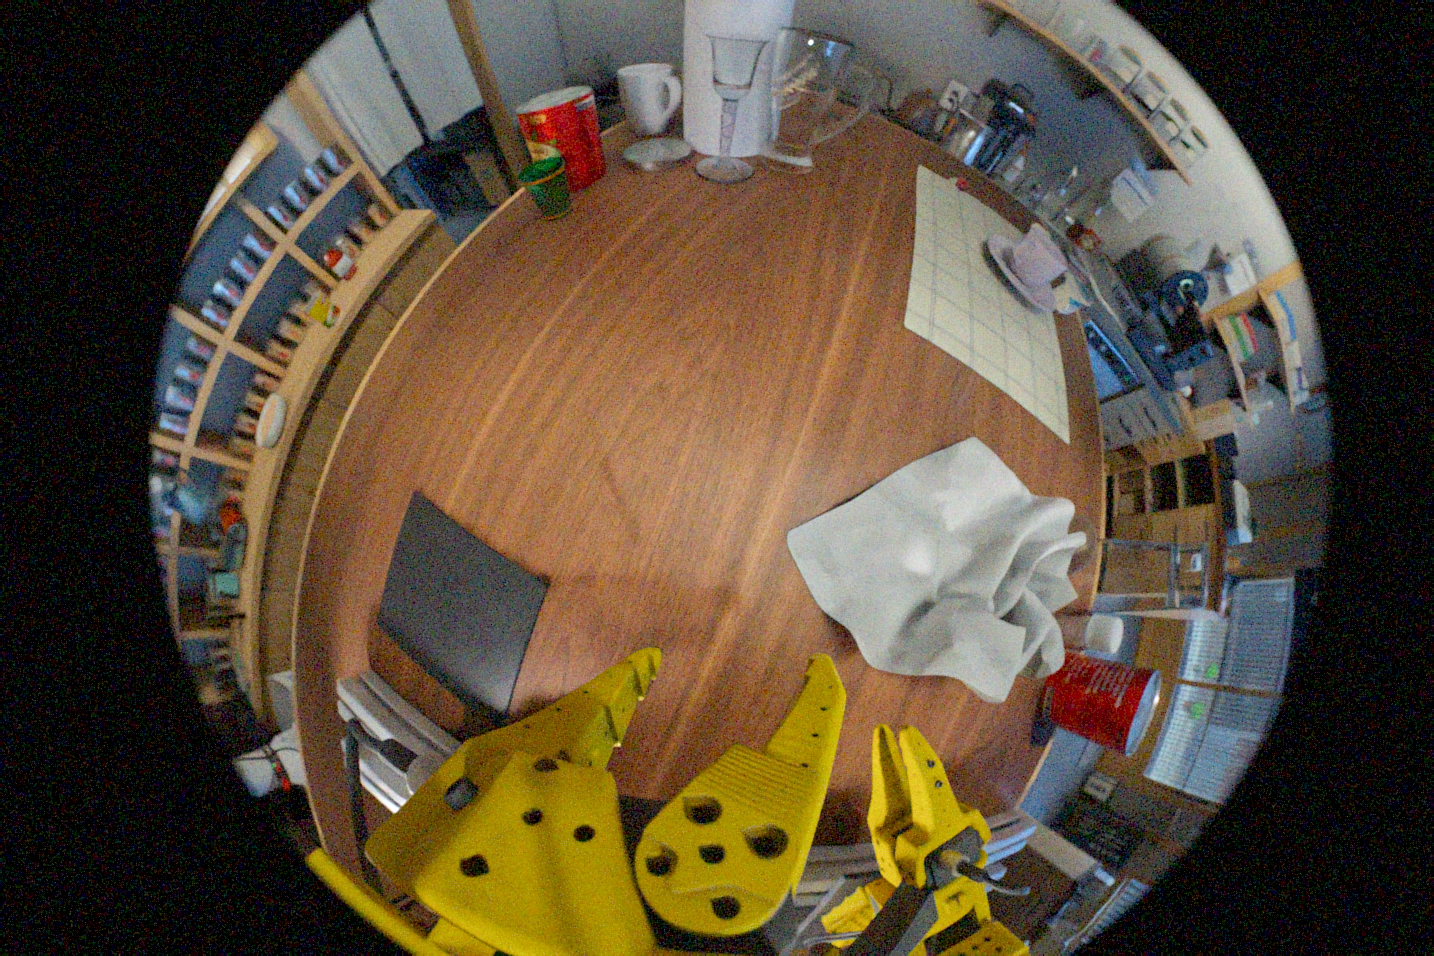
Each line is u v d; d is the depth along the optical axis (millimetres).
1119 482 1385
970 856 53
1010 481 194
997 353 266
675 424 208
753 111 239
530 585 170
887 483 210
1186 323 394
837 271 260
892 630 176
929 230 306
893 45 421
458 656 148
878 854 79
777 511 203
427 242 580
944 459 207
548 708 55
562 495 189
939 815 72
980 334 268
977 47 294
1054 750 974
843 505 193
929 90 446
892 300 261
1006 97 331
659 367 216
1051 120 373
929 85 511
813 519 197
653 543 189
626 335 220
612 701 64
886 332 249
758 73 189
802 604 191
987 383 255
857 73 575
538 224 242
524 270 226
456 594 159
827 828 147
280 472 314
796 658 182
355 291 432
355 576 144
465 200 1246
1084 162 415
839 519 192
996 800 154
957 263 296
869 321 249
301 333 358
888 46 432
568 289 225
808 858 125
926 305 265
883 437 224
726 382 219
